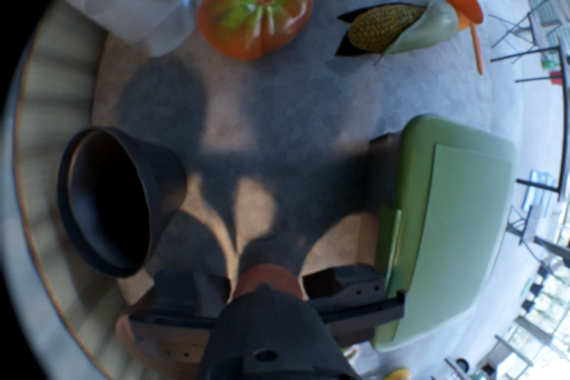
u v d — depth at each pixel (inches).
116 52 3.57
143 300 3.92
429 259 5.54
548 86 74.27
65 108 2.16
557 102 82.19
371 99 7.84
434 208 5.14
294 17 4.43
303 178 7.67
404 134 4.74
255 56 4.96
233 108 6.24
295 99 6.91
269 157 7.08
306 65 6.71
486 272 7.27
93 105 3.69
